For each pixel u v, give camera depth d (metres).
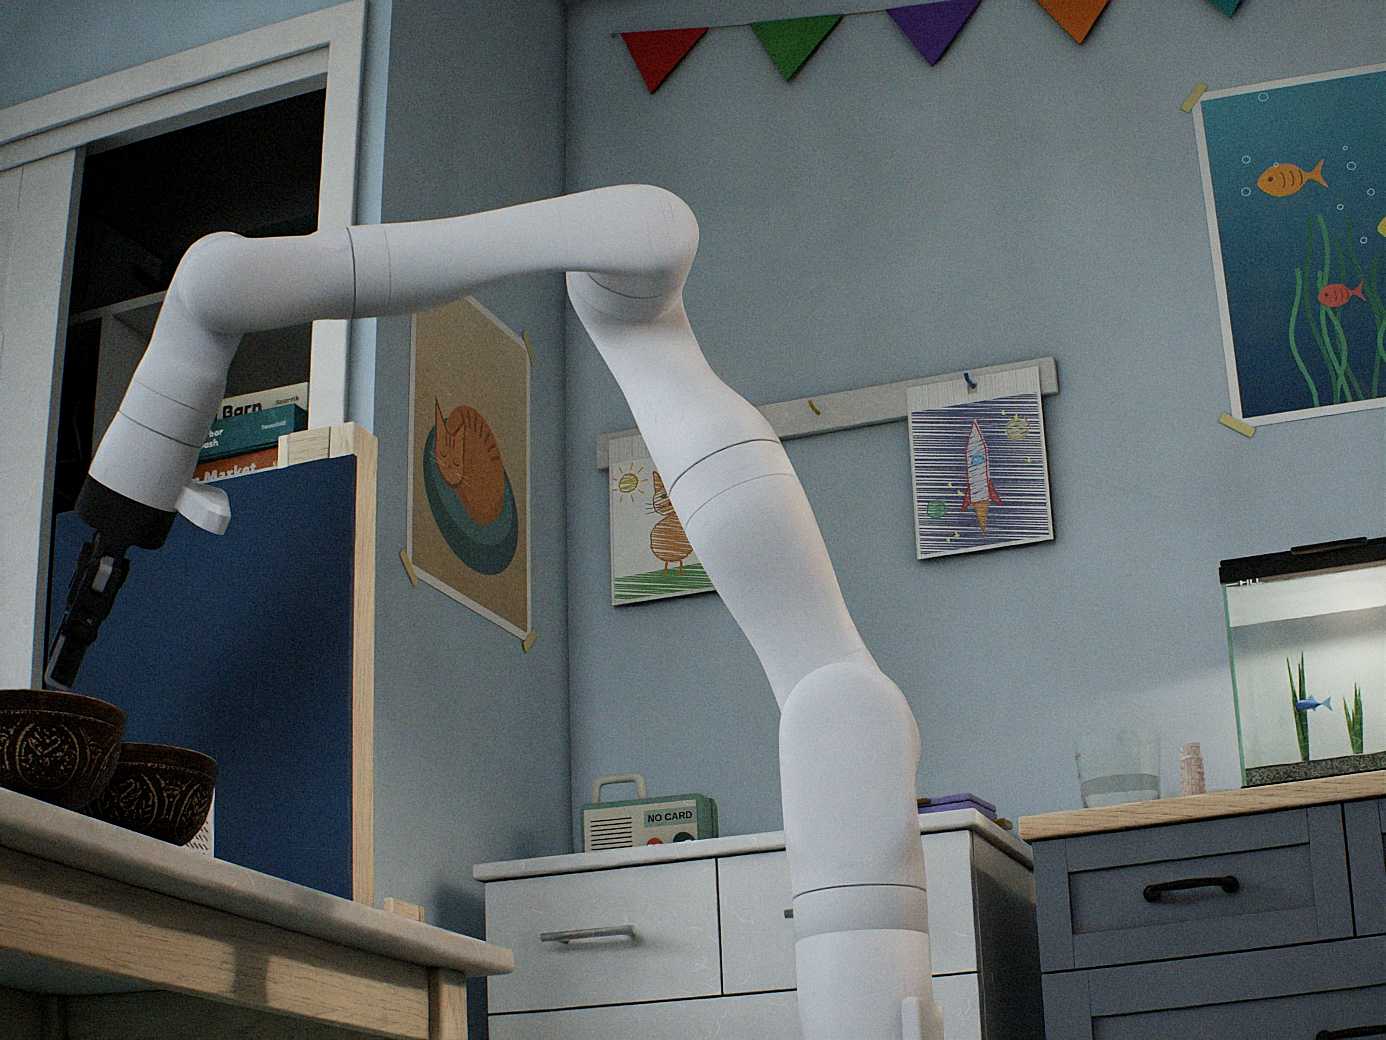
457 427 3.219
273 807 1.760
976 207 3.505
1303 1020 2.579
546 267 1.615
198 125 4.062
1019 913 2.974
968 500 3.351
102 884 1.323
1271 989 2.593
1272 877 2.637
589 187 3.738
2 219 3.329
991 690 3.281
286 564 1.819
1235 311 3.325
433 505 3.110
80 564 1.559
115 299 3.594
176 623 1.839
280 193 3.947
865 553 3.400
